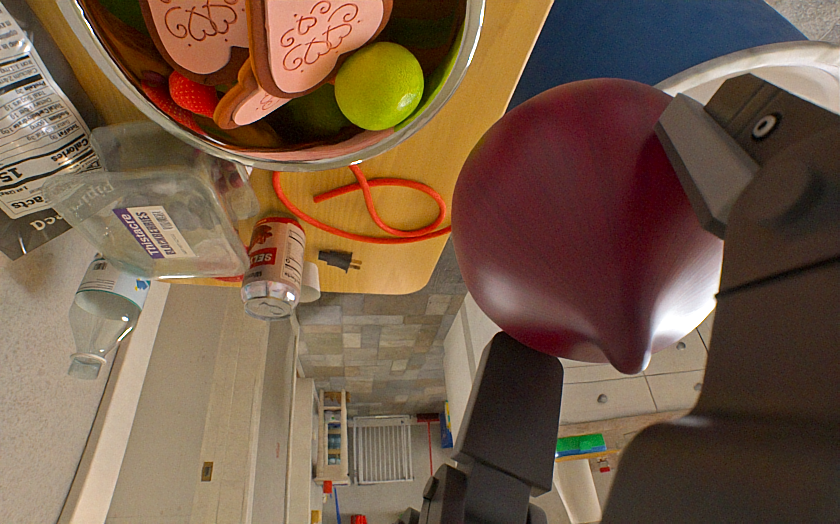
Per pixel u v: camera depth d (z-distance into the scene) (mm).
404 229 516
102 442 446
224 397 1261
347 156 288
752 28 390
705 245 64
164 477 1159
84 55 287
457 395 2394
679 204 62
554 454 84
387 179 435
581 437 1261
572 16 512
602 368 1425
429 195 468
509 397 91
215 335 1476
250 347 1391
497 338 103
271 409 1593
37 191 311
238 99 213
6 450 332
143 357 556
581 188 66
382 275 603
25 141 278
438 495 73
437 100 254
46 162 298
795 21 1028
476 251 84
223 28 196
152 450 1200
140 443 1206
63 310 404
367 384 3482
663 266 63
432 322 2515
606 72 446
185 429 1257
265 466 1430
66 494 402
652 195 62
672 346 1520
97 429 447
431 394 3913
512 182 74
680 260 63
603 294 64
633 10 450
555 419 90
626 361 58
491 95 360
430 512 72
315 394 3482
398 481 4240
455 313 2436
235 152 276
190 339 1450
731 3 415
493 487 76
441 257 1924
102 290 348
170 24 192
